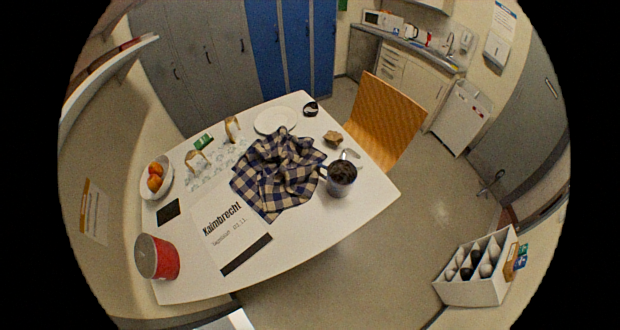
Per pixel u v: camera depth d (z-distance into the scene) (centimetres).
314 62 147.9
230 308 61.8
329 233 41.4
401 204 118.2
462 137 125.2
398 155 79.0
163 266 24.6
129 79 41.5
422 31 128.9
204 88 108.0
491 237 53.6
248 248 37.9
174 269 28.7
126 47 15.6
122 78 31.9
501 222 88.3
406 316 64.3
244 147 58.8
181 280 29.0
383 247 99.7
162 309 20.0
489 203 106.2
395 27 144.5
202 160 55.5
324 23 116.0
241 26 86.4
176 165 54.4
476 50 79.6
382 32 141.5
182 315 27.0
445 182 127.3
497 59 55.9
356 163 54.5
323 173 52.4
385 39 141.1
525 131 51.0
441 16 90.7
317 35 124.2
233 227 41.1
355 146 58.8
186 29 62.1
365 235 105.9
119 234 21.5
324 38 129.8
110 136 28.1
